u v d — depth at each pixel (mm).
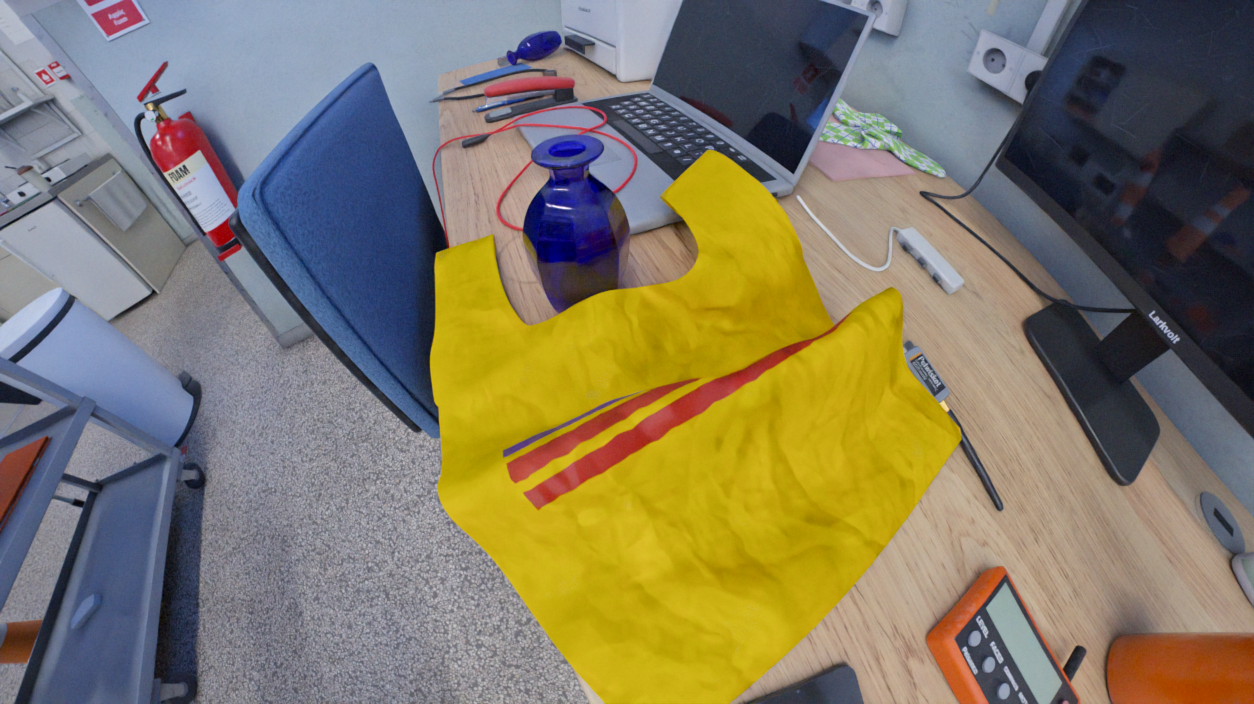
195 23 385
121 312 1399
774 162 416
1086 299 345
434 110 917
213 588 662
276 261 242
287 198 236
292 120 697
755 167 422
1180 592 135
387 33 672
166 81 420
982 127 420
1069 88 200
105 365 619
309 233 269
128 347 721
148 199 1394
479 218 391
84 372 553
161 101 400
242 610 651
